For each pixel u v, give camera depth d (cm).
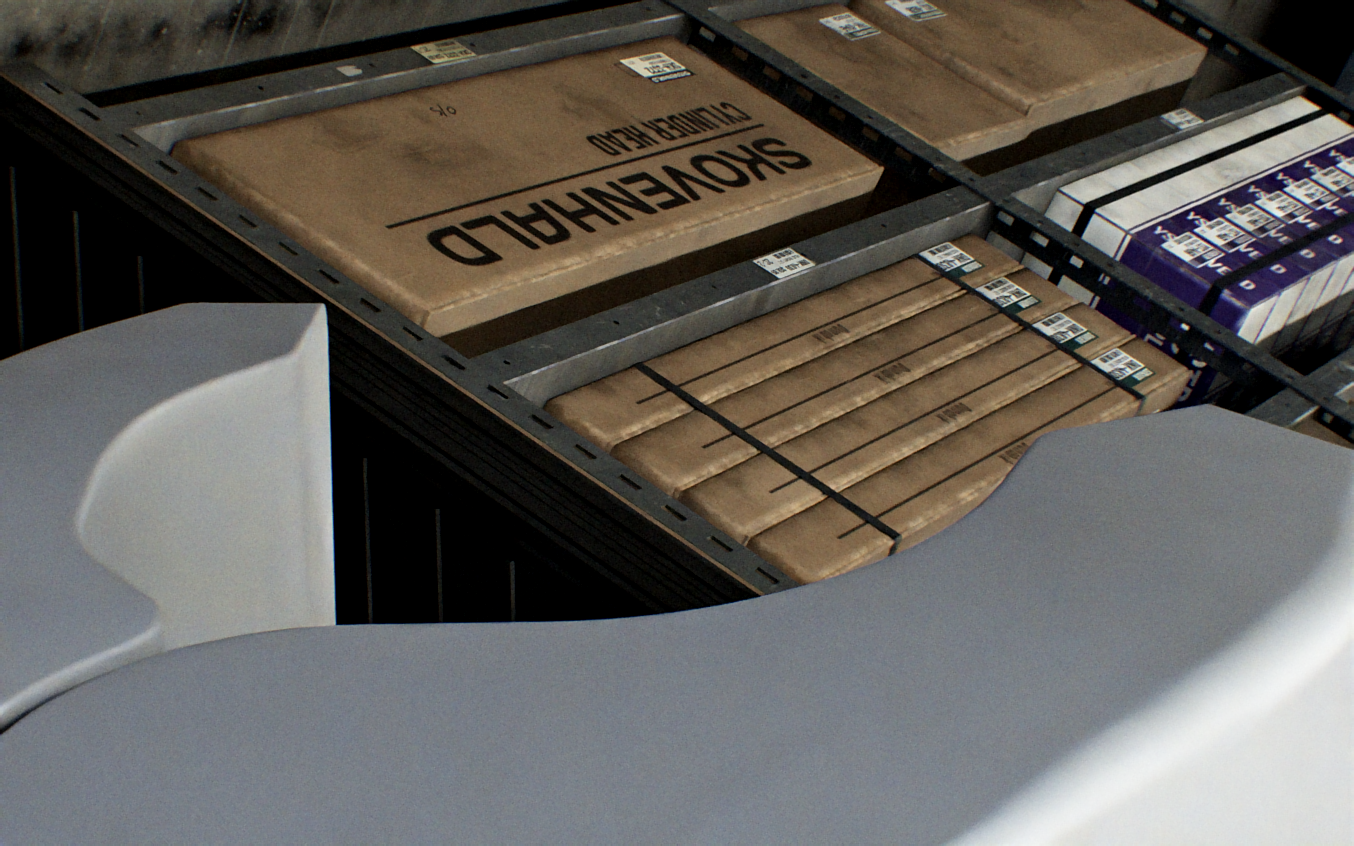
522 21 300.0
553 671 17.9
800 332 257.3
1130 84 354.8
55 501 19.9
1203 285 302.5
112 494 20.8
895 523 234.3
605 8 296.5
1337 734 19.9
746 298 252.6
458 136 260.9
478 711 17.5
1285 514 21.2
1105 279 307.3
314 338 24.9
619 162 270.0
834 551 226.6
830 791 16.8
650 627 18.4
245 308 25.5
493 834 16.3
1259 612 19.0
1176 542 20.1
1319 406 281.3
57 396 21.9
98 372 22.7
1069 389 269.2
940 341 267.1
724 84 297.2
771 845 16.3
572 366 230.2
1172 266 303.7
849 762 17.1
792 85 303.8
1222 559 19.9
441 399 215.5
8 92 231.6
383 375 215.6
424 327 231.3
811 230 287.9
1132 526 20.3
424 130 259.1
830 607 18.7
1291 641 18.9
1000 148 321.1
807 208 283.9
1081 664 18.1
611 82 285.8
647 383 238.1
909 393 255.4
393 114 259.5
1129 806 17.3
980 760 17.1
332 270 225.5
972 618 18.6
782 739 17.3
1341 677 19.6
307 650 18.1
